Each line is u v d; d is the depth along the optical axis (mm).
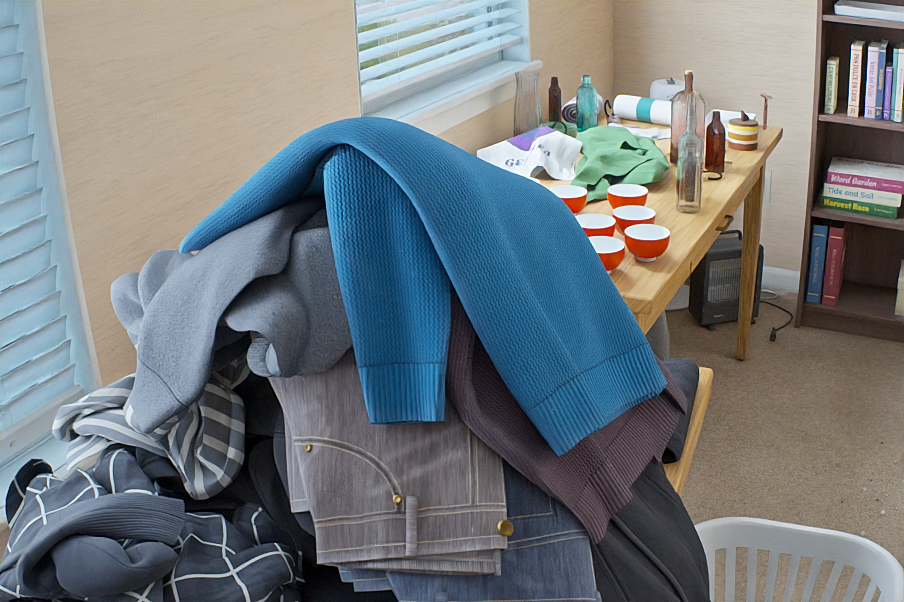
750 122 2637
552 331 970
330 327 954
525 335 951
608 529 1028
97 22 1456
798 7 3224
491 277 945
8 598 935
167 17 1594
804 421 2779
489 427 934
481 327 938
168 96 1635
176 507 969
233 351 1091
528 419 981
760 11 3295
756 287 3346
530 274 1031
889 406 2819
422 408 943
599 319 1131
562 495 944
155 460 1083
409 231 952
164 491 1156
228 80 1768
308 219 1059
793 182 3477
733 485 2512
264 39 1838
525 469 935
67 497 1038
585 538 953
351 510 940
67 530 904
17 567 889
